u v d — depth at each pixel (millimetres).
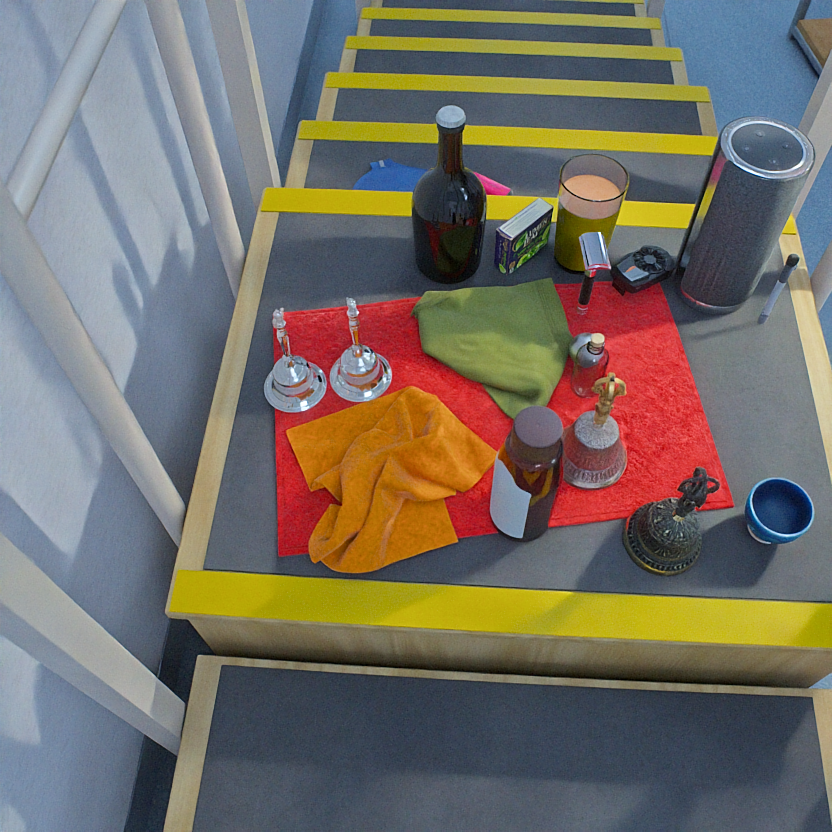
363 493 933
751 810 930
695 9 2521
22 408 909
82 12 992
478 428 1020
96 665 742
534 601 909
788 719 983
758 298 1130
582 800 940
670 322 1104
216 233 1142
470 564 933
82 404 1058
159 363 1326
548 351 1063
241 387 1061
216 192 1076
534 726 984
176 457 1429
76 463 1049
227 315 1698
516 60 1898
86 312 1056
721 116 2251
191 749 976
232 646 1064
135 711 868
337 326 1106
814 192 2095
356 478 934
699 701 996
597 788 946
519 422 795
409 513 955
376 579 925
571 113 1644
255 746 975
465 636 905
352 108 1657
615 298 1126
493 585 919
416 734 981
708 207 992
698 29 2465
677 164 1418
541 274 1155
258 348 1093
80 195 1020
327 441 1008
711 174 978
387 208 1226
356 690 1009
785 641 881
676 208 1222
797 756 960
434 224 1045
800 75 2348
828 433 1020
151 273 1272
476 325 1069
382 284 1148
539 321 1092
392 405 1019
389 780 954
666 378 1056
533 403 1015
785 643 880
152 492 911
